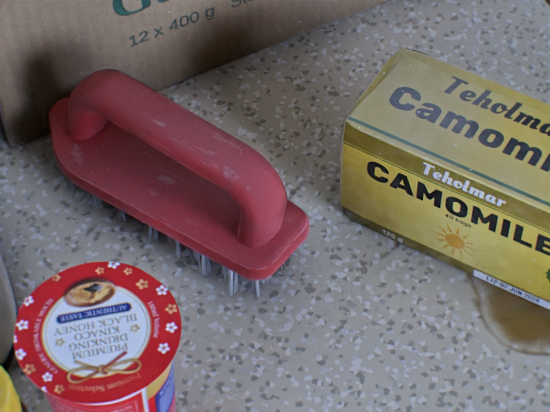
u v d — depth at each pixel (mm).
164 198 698
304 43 819
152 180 705
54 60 734
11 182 753
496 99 685
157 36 762
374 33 824
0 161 762
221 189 702
